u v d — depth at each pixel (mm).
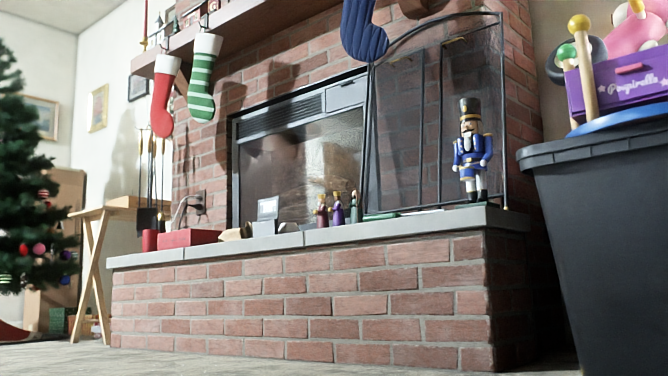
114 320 2462
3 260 2764
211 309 2027
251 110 2473
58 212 3280
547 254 1838
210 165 2572
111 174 4043
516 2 1992
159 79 2442
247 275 1921
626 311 1084
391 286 1526
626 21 1521
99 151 4210
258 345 1842
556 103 1976
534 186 1844
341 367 1525
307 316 1719
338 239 1643
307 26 2257
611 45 1497
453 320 1395
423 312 1452
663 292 1044
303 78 2231
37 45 4445
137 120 3890
